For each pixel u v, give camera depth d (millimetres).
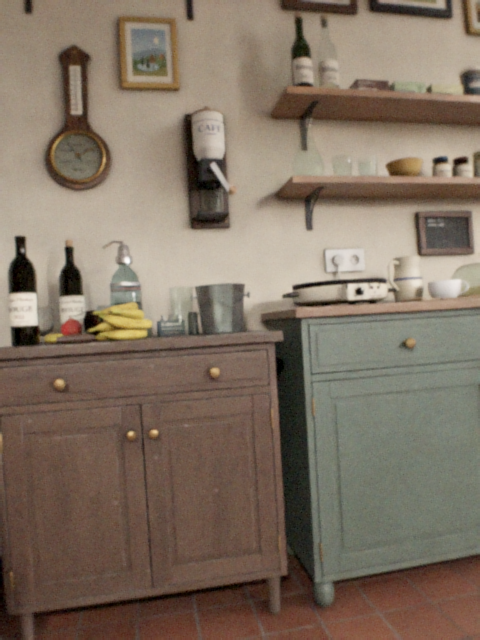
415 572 1501
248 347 1309
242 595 1438
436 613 1281
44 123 1612
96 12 1650
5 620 1358
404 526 1388
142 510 1249
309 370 1340
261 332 1298
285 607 1362
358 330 1367
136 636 1264
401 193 1781
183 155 1699
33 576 1199
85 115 1617
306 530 1393
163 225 1682
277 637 1229
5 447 1189
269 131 1760
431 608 1306
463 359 1431
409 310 1379
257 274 1742
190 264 1698
